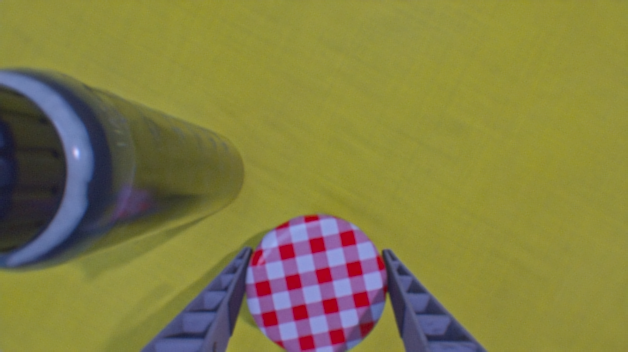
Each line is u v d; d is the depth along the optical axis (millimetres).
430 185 235
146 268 239
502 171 234
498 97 234
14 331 240
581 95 233
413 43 235
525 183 234
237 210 237
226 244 238
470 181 235
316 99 236
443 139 235
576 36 233
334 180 236
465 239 235
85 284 239
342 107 236
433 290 235
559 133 234
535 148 234
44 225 81
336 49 236
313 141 237
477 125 234
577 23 233
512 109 234
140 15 239
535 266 234
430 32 235
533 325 234
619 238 233
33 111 78
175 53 238
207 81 238
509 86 234
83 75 239
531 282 234
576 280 233
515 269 234
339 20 236
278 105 237
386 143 236
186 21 238
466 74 235
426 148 235
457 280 235
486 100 234
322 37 236
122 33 239
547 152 234
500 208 234
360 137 236
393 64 236
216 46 238
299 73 237
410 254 235
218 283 155
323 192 236
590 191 233
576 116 233
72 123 85
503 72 234
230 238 238
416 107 235
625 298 233
